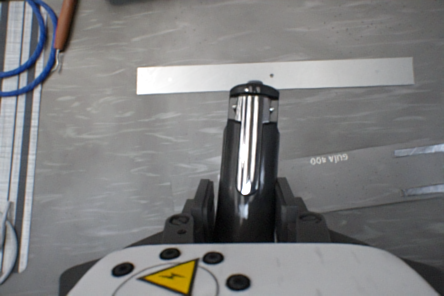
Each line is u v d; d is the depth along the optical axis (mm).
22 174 445
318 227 117
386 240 404
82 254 430
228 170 155
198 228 131
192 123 436
